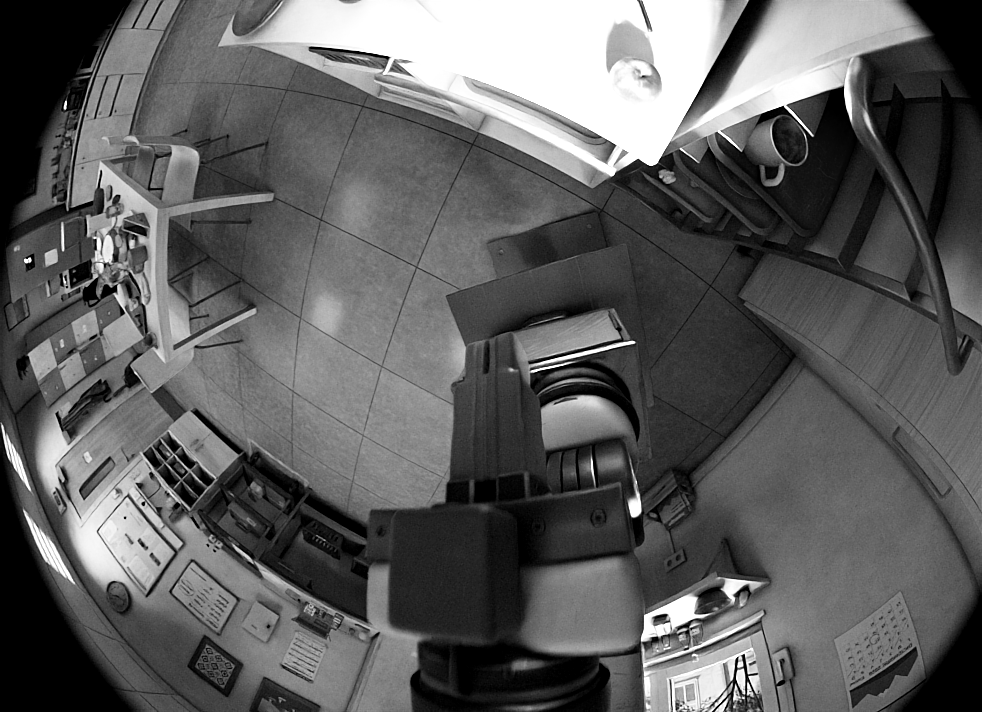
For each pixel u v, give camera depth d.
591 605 0.064
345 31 0.279
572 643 0.059
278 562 1.618
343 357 1.635
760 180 0.367
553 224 1.212
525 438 0.114
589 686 0.058
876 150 0.069
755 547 1.014
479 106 0.383
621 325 0.439
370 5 0.256
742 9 0.192
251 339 1.688
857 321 0.569
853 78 0.053
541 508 0.086
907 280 0.171
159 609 0.755
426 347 1.540
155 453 1.580
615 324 0.432
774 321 0.948
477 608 0.056
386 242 1.330
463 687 0.054
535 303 0.611
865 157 0.258
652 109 0.315
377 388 1.695
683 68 0.276
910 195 0.067
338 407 1.809
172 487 1.668
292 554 2.104
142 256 0.645
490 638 0.052
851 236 0.279
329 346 1.617
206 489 1.776
